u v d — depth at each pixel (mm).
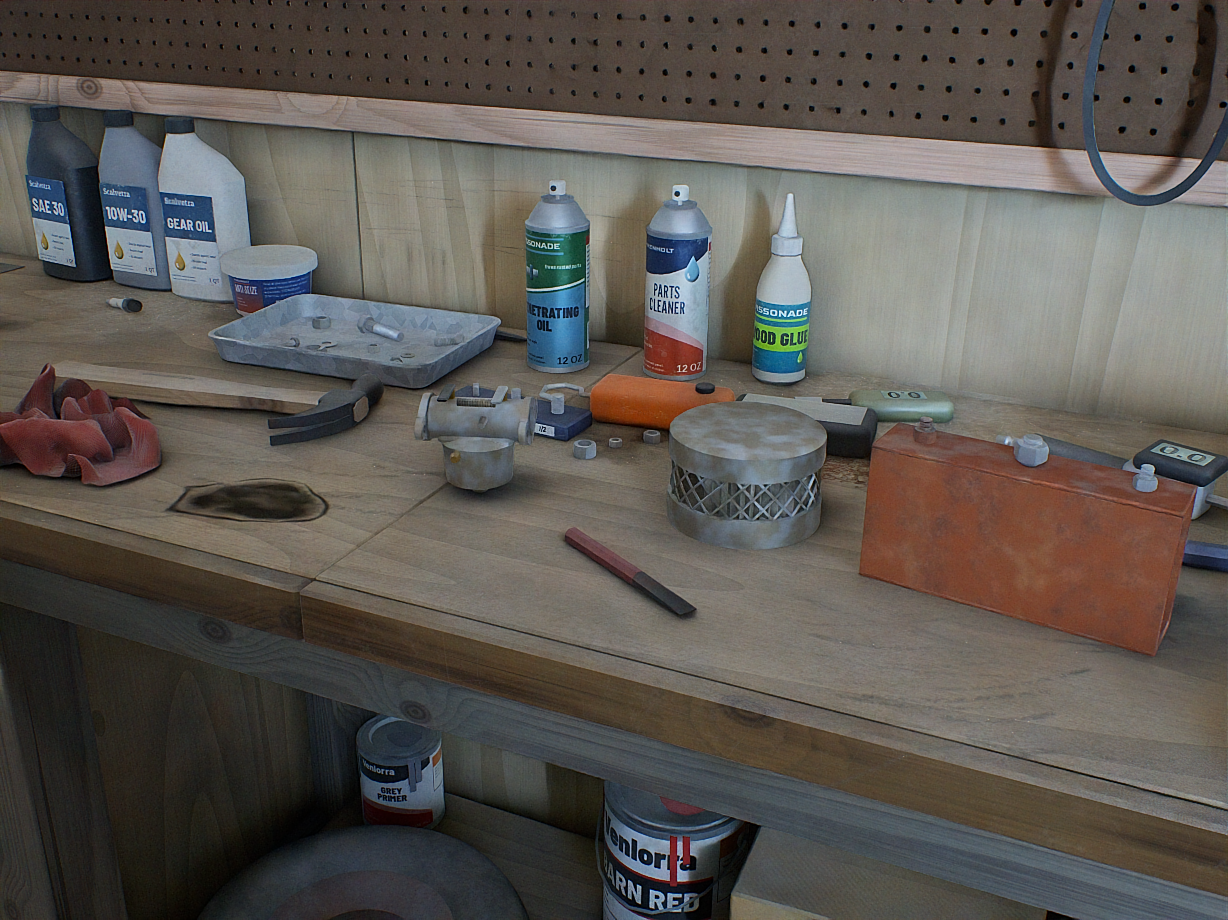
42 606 1075
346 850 1473
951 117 1150
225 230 1485
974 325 1234
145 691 1369
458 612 841
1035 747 707
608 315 1400
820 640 811
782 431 947
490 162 1395
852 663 786
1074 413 1206
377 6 1356
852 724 727
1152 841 664
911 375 1279
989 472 816
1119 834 671
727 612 844
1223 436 1155
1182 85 1063
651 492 1024
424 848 1472
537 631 818
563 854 1611
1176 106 1071
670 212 1227
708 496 927
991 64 1120
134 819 1388
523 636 814
